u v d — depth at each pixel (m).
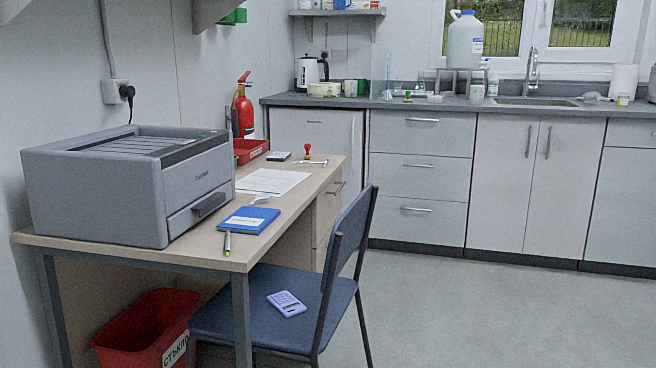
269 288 1.447
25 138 1.171
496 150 2.410
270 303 1.363
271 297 1.373
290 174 1.667
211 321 1.272
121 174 1.013
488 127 2.388
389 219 2.661
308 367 1.773
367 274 2.498
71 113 1.309
